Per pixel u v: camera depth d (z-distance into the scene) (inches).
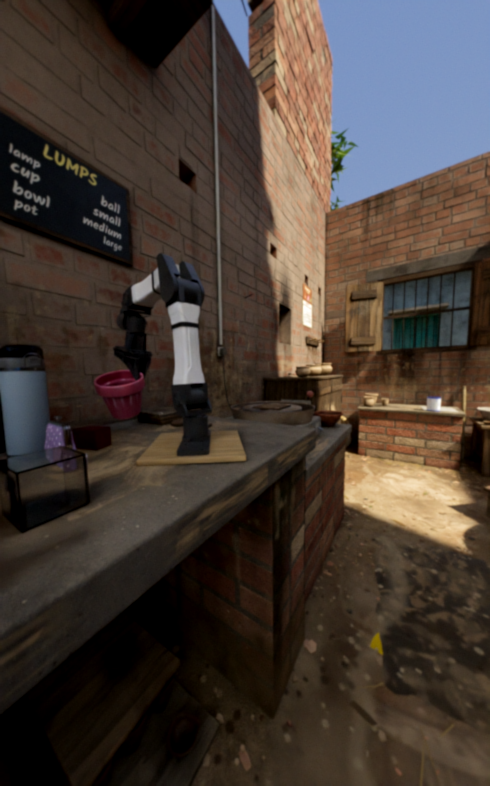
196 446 21.71
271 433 29.44
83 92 33.59
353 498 72.46
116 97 37.28
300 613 32.98
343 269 124.38
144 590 11.18
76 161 32.70
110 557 10.02
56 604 8.32
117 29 36.19
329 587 42.91
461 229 98.50
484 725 25.94
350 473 90.02
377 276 116.11
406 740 25.05
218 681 30.15
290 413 41.88
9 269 28.08
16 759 24.33
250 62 82.23
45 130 30.35
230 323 62.96
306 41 97.76
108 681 26.57
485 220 94.51
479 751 24.24
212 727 25.77
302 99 96.92
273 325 82.84
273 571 25.27
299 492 31.03
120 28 36.09
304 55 96.90
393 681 29.72
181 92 47.45
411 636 34.64
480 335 95.13
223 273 60.09
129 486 16.26
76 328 33.93
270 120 76.27
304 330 107.72
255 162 70.07
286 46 83.70
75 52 32.68
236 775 23.10
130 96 39.10
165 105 44.53
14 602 8.07
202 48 51.58
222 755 24.33
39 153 29.47
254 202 70.52
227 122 59.14
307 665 31.61
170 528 12.31
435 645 33.46
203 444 22.28
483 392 98.83
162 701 26.44
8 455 20.79
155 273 25.39
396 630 35.45
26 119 28.84
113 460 21.24
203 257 54.00
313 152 109.66
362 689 29.13
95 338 36.04
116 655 28.68
